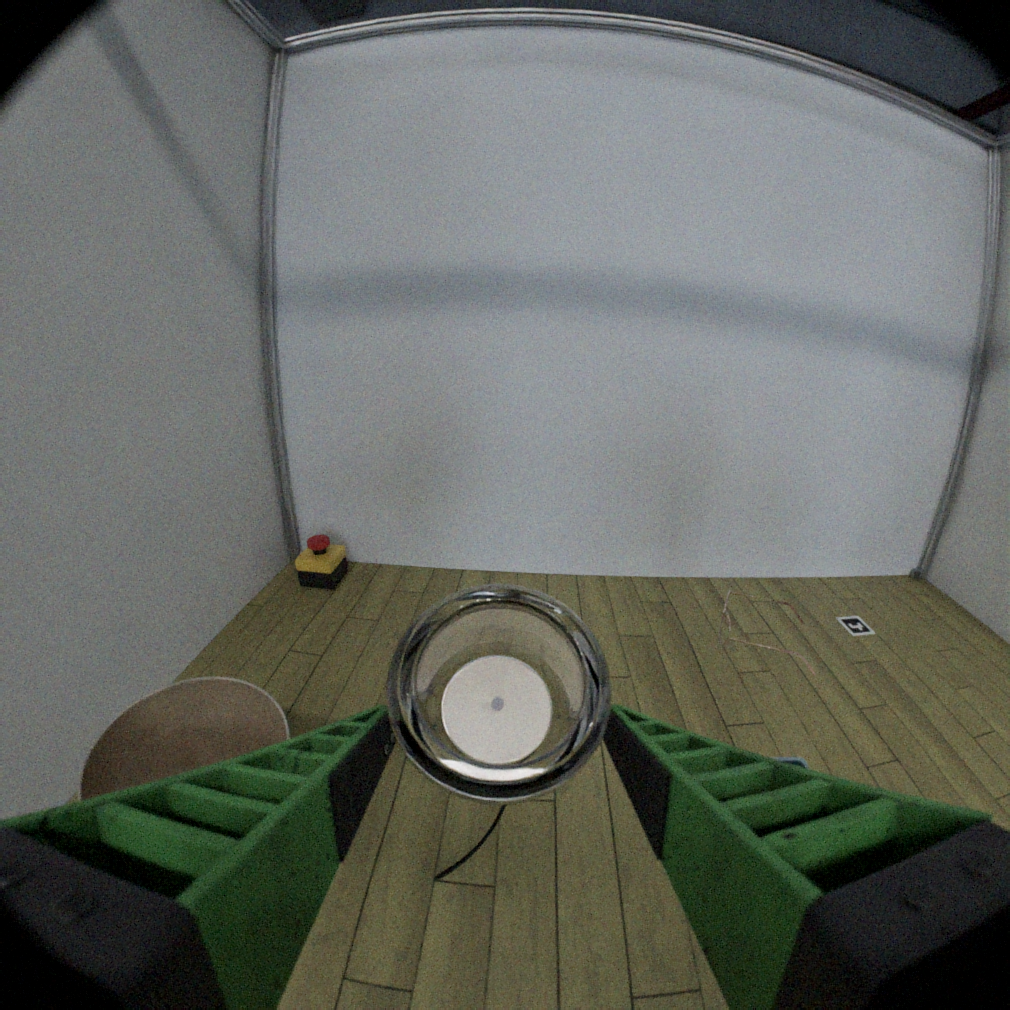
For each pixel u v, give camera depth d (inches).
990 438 22.05
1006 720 13.62
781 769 2.53
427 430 27.33
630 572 30.31
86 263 11.00
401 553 30.60
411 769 15.14
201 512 20.38
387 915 9.56
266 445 26.64
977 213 18.50
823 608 25.74
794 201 20.61
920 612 24.16
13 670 8.92
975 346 22.17
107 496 13.90
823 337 23.60
